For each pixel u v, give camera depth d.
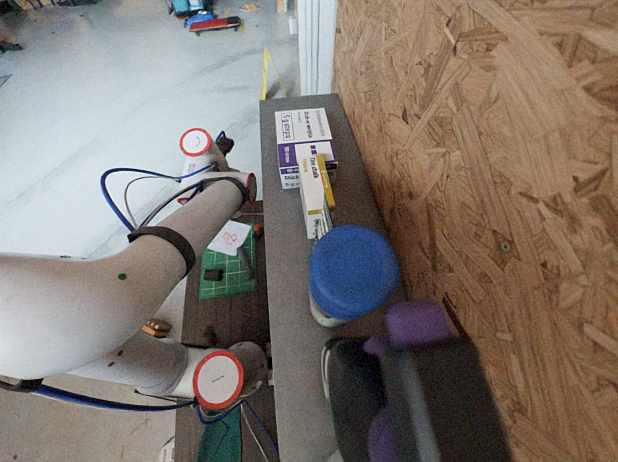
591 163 0.102
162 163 2.275
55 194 2.098
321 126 0.421
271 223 0.390
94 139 2.479
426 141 0.241
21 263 0.170
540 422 0.141
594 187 0.102
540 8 0.109
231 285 0.810
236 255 0.865
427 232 0.264
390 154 0.333
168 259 0.247
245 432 0.611
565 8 0.098
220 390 0.453
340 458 0.217
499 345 0.175
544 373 0.138
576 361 0.117
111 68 3.300
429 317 0.066
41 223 1.936
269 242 0.373
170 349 0.453
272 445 0.598
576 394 0.117
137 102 2.811
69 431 1.224
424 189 0.258
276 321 0.315
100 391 1.338
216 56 3.367
